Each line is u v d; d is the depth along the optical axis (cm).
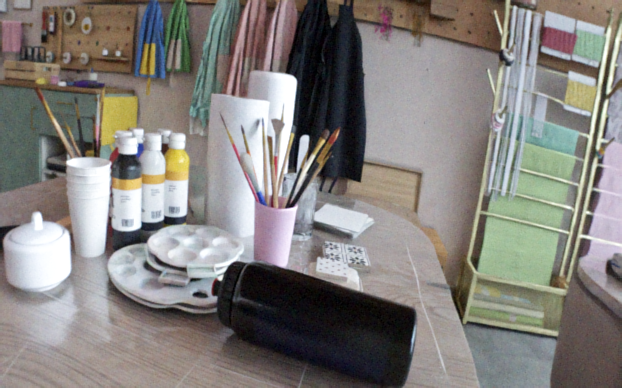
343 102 234.9
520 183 222.7
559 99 219.0
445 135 237.2
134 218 59.5
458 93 230.7
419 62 231.3
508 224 228.6
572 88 202.7
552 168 216.4
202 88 246.3
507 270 230.7
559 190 218.7
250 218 76.0
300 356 40.3
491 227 230.4
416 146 241.7
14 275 41.2
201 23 248.7
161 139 70.5
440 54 228.0
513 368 184.9
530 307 216.2
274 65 233.9
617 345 71.5
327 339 38.5
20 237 41.7
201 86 245.7
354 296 40.5
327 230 87.9
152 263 51.9
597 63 198.0
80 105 227.0
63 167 244.1
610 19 191.1
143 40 249.1
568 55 200.7
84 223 53.6
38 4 266.0
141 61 252.8
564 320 97.1
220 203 73.2
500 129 217.2
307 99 236.9
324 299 40.0
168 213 68.5
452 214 245.9
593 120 204.6
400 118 240.1
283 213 62.4
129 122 257.2
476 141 234.4
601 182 211.8
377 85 238.5
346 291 41.2
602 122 203.7
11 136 242.2
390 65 234.7
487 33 220.0
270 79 88.7
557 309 215.5
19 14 270.6
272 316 39.8
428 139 239.5
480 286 241.6
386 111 240.7
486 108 229.3
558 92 218.3
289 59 232.4
